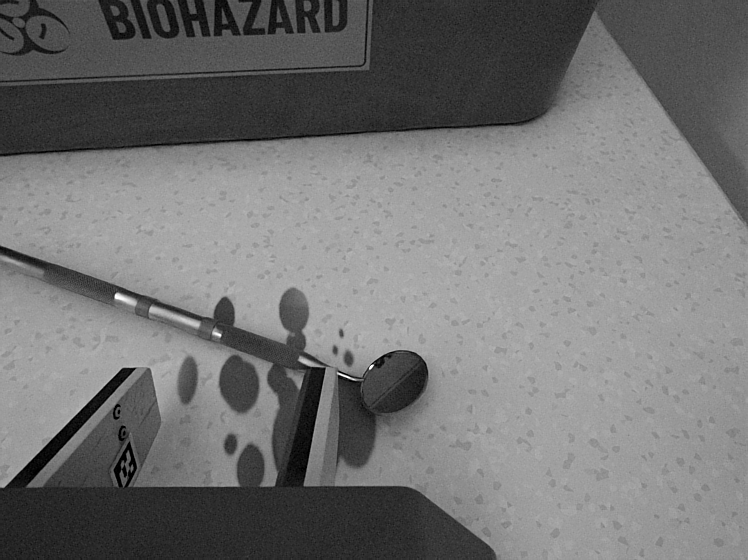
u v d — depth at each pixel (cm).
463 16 21.2
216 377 18.0
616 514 16.1
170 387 17.7
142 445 14.3
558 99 28.2
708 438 17.7
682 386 18.8
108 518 8.0
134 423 13.9
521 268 21.5
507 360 19.0
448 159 25.0
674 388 18.7
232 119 23.5
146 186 23.0
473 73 23.5
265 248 21.4
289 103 23.3
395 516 8.0
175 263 20.7
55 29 19.0
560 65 24.1
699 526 16.1
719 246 22.7
